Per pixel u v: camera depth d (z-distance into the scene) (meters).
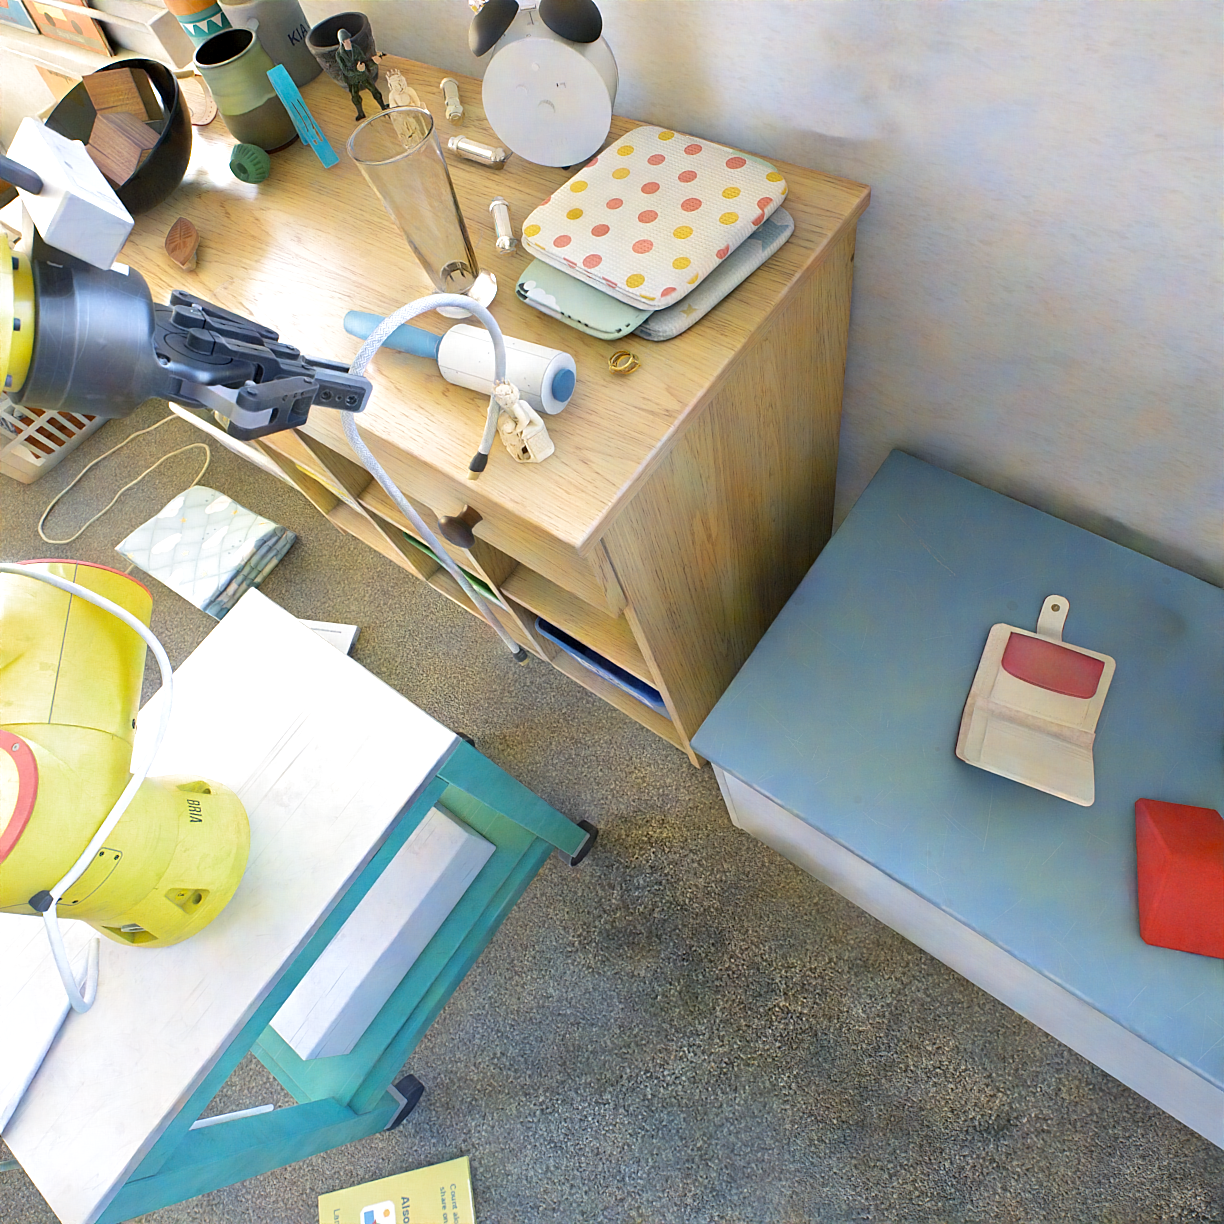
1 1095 0.626
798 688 0.808
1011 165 0.612
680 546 0.748
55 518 1.767
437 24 0.863
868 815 0.740
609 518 0.580
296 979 0.672
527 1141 1.066
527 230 0.660
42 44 1.340
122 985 0.651
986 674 0.770
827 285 0.737
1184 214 0.564
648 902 1.182
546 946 1.178
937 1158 0.984
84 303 0.339
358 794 0.694
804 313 0.724
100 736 0.574
